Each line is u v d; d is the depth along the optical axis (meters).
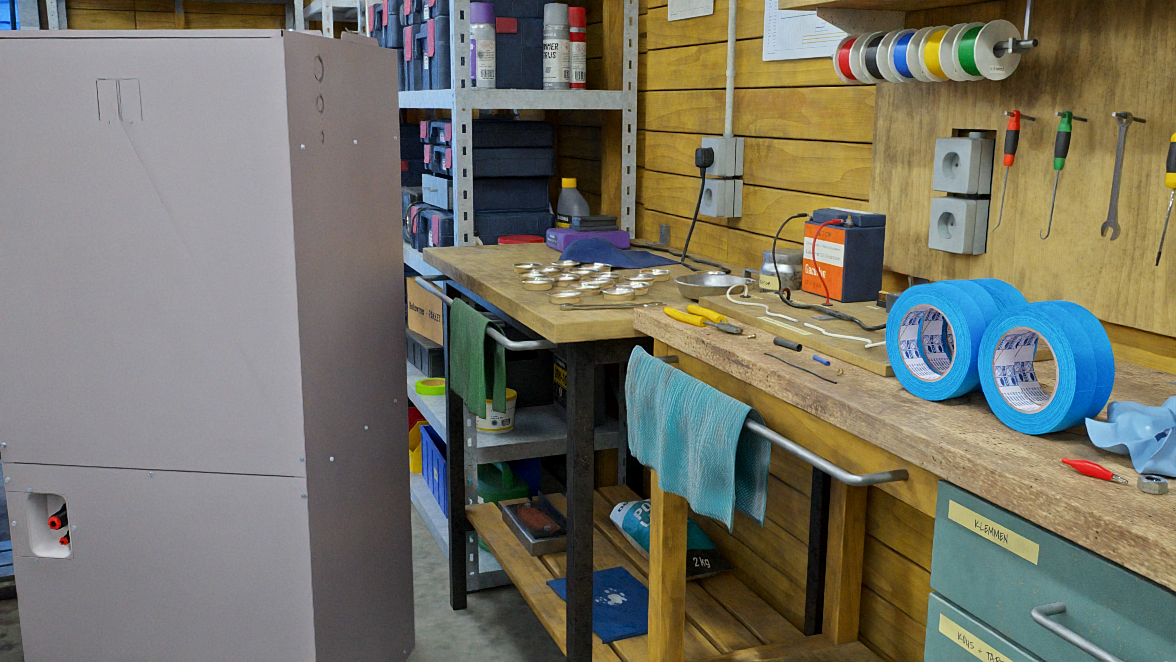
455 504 2.477
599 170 2.960
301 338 1.654
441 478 2.994
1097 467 0.860
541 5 2.666
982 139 1.428
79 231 1.652
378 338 2.038
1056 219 1.338
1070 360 0.922
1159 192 1.195
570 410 1.640
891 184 1.643
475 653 2.334
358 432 1.938
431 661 2.300
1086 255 1.298
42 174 1.641
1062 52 1.311
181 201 1.621
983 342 1.020
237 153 1.595
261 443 1.689
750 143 2.086
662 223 2.490
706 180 2.145
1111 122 1.250
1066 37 1.303
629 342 1.637
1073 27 1.292
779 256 1.746
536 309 1.669
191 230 1.629
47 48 1.598
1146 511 0.793
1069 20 1.297
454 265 2.123
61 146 1.627
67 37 1.758
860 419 1.062
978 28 1.286
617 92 2.507
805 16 1.861
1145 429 0.906
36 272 1.676
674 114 2.391
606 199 2.806
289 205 1.601
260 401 1.674
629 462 2.640
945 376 1.063
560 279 1.872
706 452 1.260
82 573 1.779
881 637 1.791
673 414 1.351
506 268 2.087
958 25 1.324
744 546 2.226
